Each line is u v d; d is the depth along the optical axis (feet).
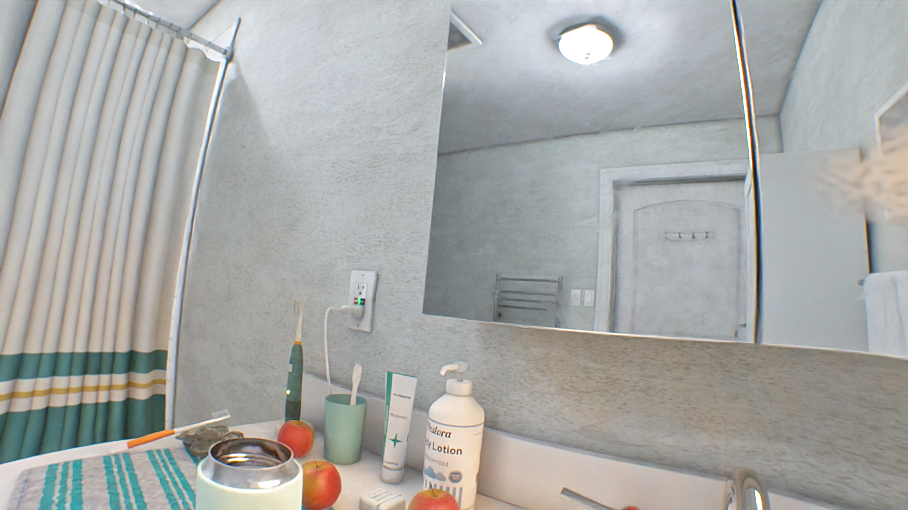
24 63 2.989
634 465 1.450
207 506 0.732
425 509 1.356
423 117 2.515
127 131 3.699
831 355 1.179
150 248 3.939
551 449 1.664
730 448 1.310
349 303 2.605
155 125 3.925
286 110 3.530
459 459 1.590
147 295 3.878
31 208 3.010
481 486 1.818
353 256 2.677
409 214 2.450
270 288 3.205
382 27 2.930
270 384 3.029
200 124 4.463
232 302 3.560
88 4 3.310
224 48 4.571
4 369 2.866
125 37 3.603
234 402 3.330
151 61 3.816
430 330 2.228
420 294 2.307
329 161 3.001
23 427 2.941
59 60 3.159
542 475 1.661
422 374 2.211
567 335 1.789
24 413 2.945
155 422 3.961
